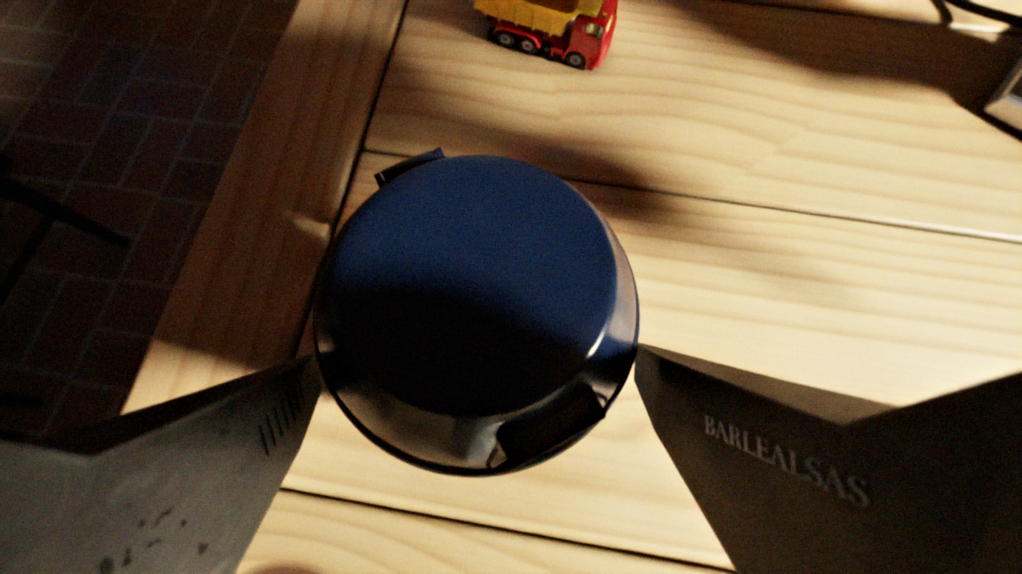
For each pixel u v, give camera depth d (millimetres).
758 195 252
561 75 281
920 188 254
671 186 254
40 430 930
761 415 69
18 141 1172
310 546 193
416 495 200
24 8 1331
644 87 278
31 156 1156
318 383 110
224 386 82
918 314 229
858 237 244
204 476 70
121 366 975
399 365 83
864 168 259
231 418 76
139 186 1127
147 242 1075
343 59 285
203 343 223
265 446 85
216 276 235
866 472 53
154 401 213
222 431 74
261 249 240
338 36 291
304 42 290
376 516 197
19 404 906
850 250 241
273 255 239
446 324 85
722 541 81
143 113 1204
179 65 1260
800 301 231
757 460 71
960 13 300
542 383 80
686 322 227
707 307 230
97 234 998
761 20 297
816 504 61
